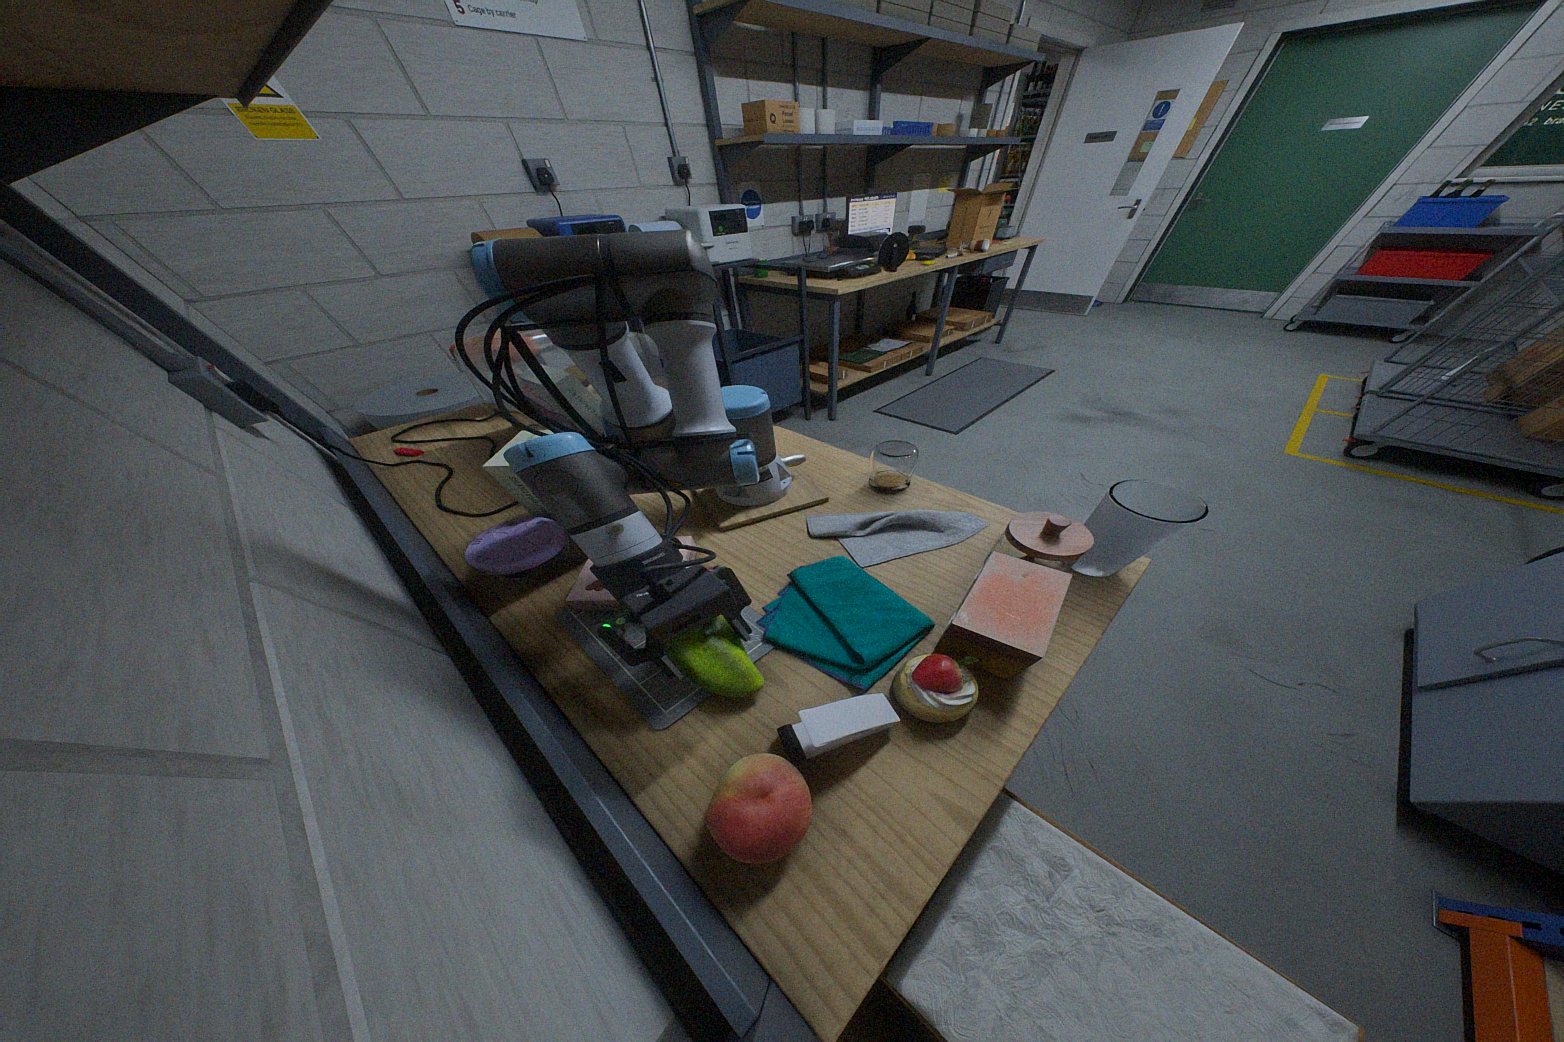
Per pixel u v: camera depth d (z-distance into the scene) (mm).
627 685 436
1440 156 2862
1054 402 2700
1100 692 1214
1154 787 1025
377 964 159
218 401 560
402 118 1254
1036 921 427
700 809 350
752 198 2099
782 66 1837
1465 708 949
